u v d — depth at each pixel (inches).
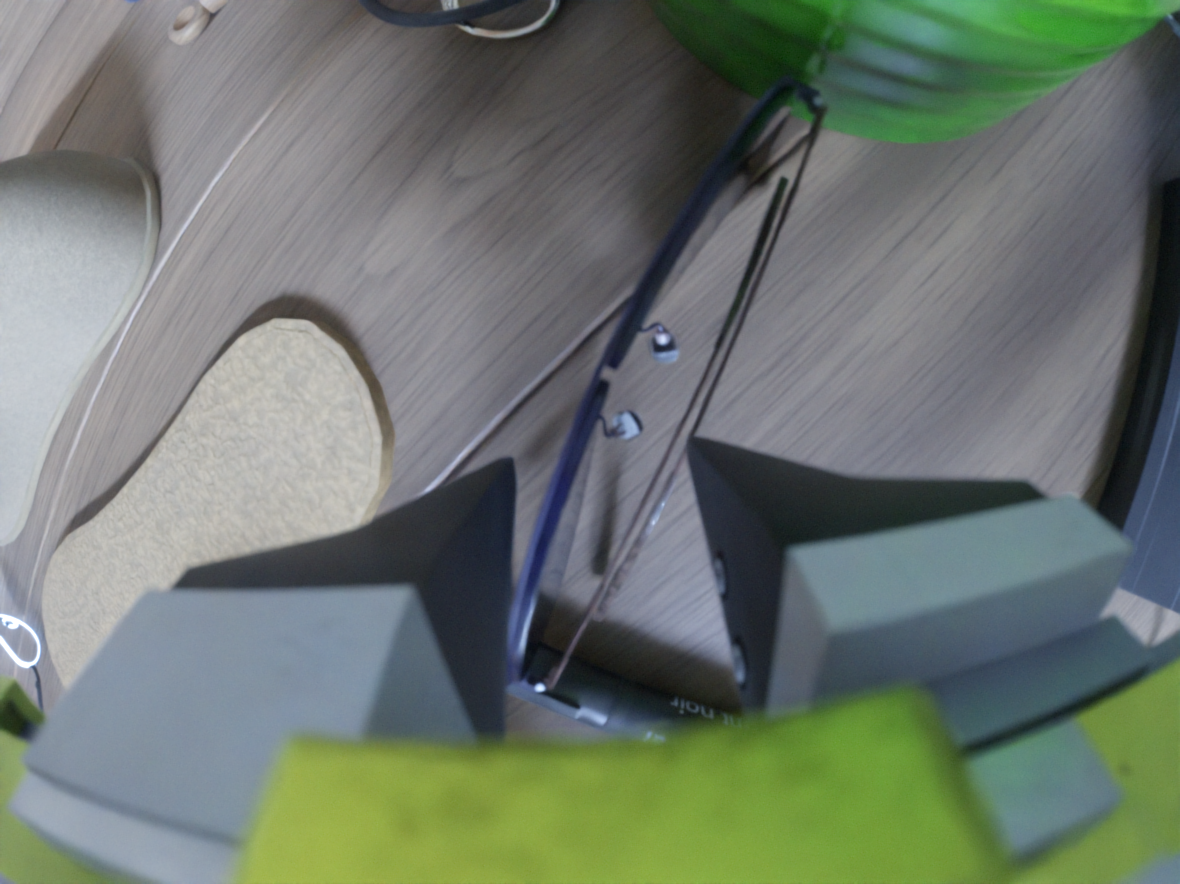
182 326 6.44
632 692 5.64
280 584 2.20
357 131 5.74
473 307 5.82
